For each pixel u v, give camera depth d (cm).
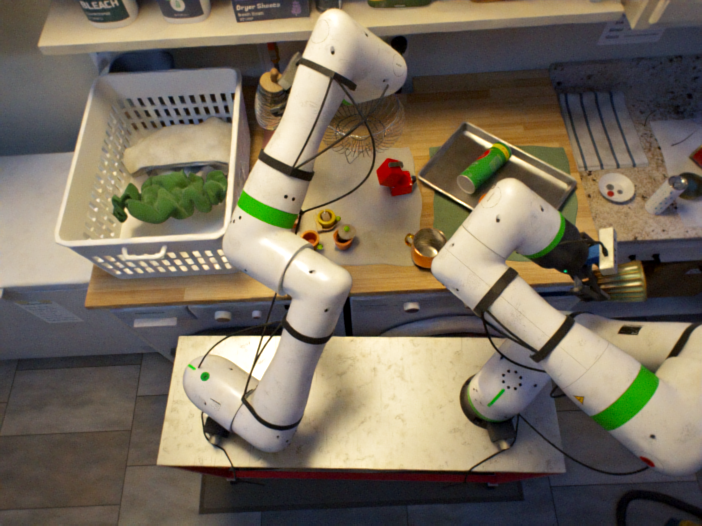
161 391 227.2
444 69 169.2
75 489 210.4
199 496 207.3
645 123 166.3
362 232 144.7
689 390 78.7
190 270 137.2
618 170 159.9
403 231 144.3
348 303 242.4
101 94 143.3
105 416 223.3
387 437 133.3
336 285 94.3
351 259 140.9
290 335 100.8
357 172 154.1
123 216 131.8
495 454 129.0
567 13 117.7
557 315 85.2
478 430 133.1
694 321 231.5
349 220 146.7
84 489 210.3
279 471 190.6
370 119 163.3
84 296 169.3
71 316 185.4
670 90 173.6
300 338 99.3
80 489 210.4
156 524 203.3
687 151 162.0
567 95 171.9
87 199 132.1
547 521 198.1
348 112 165.0
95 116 139.2
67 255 162.4
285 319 101.3
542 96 164.6
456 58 165.2
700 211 152.1
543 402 135.6
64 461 215.6
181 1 115.8
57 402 226.9
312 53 90.1
